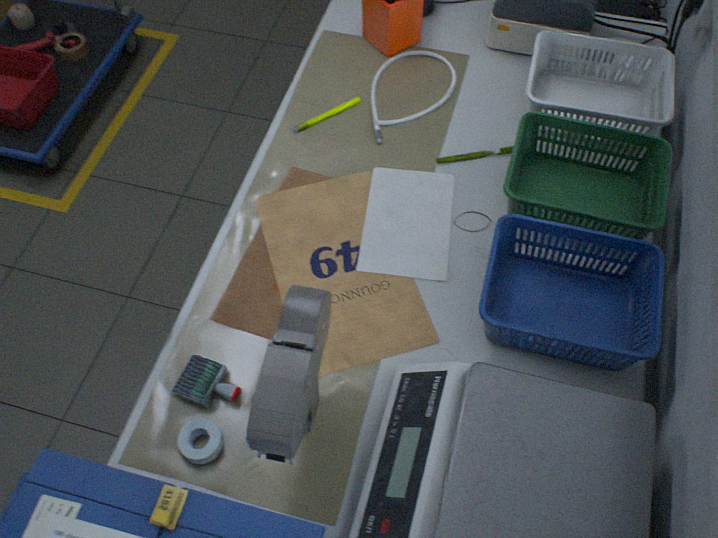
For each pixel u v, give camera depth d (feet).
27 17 7.894
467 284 3.362
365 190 3.677
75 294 6.613
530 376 2.725
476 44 4.317
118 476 2.062
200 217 7.094
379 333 3.215
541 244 3.300
